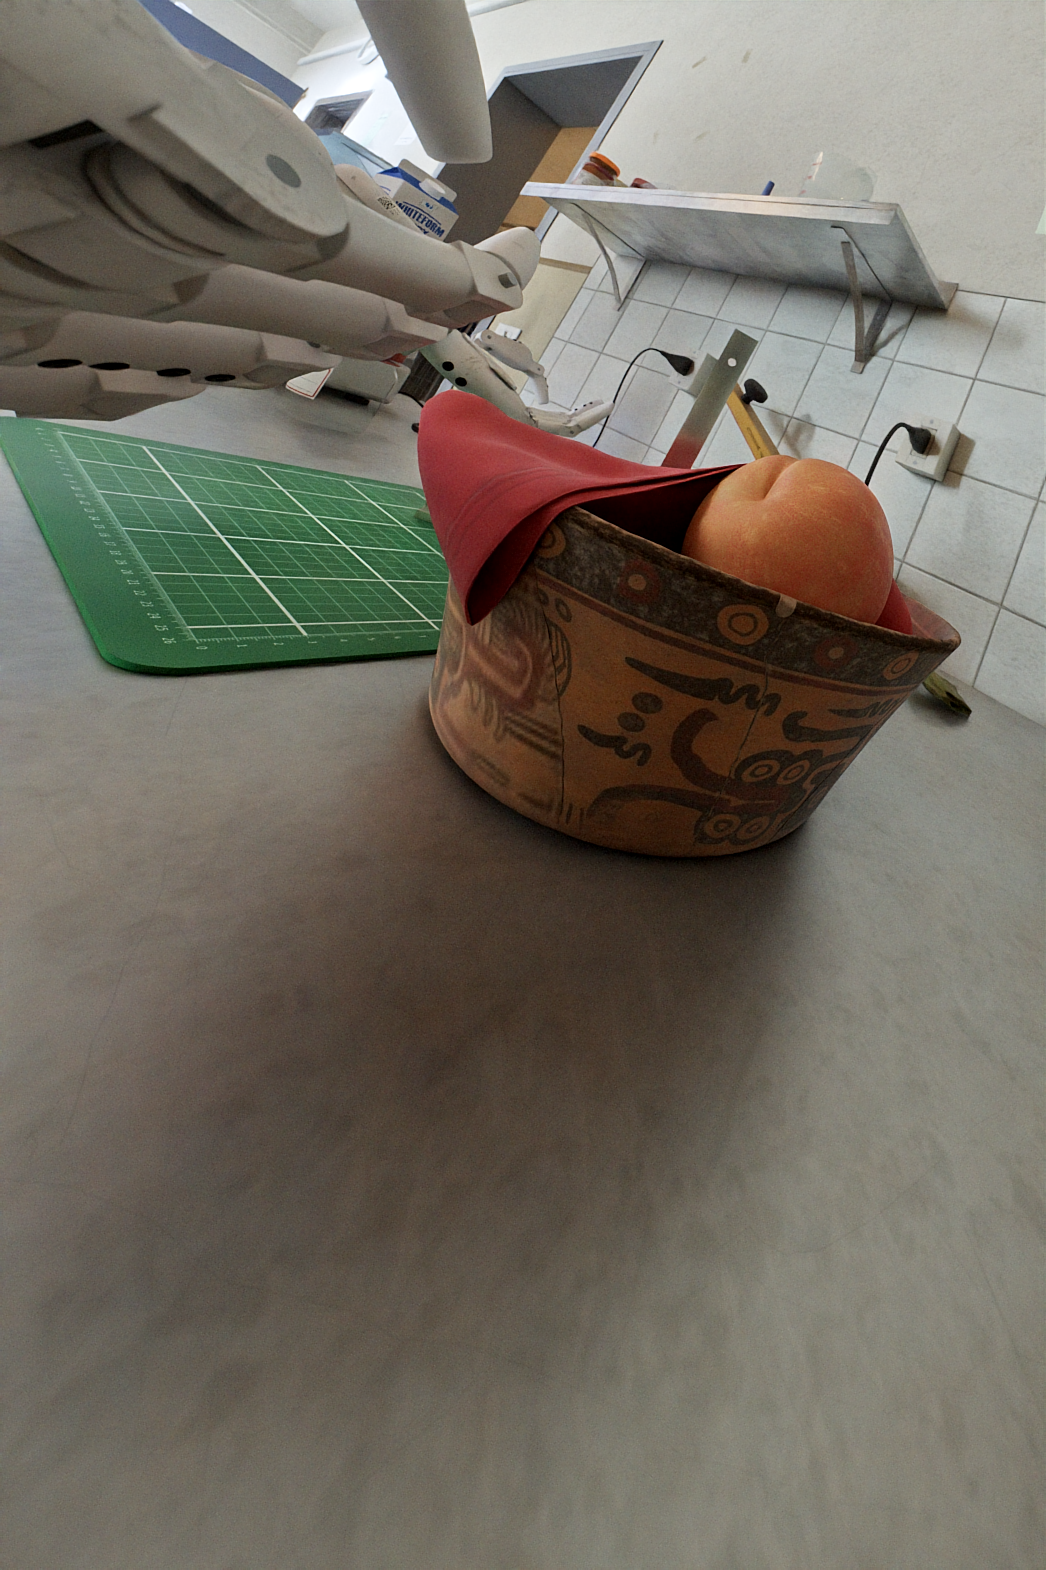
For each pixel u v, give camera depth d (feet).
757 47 4.577
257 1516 0.199
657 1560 0.221
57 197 0.177
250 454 1.265
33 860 0.360
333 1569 0.196
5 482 0.758
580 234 4.665
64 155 0.183
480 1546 0.210
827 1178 0.370
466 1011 0.378
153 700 0.516
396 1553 0.203
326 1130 0.298
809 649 0.543
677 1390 0.263
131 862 0.381
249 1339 0.231
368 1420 0.225
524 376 4.216
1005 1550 0.258
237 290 0.252
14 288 0.196
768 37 4.562
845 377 2.912
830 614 0.539
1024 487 2.301
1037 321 2.559
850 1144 0.396
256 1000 0.338
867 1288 0.326
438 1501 0.215
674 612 0.504
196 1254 0.245
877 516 0.628
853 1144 0.397
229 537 0.848
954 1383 0.303
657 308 3.827
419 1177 0.295
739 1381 0.273
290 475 1.218
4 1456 0.192
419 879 0.455
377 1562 0.200
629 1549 0.221
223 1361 0.224
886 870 0.730
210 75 0.196
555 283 4.538
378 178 2.580
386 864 0.455
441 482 0.530
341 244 0.244
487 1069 0.352
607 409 1.703
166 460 1.026
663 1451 0.246
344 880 0.429
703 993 0.460
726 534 0.560
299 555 0.884
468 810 0.543
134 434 1.102
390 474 1.582
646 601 0.502
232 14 12.727
